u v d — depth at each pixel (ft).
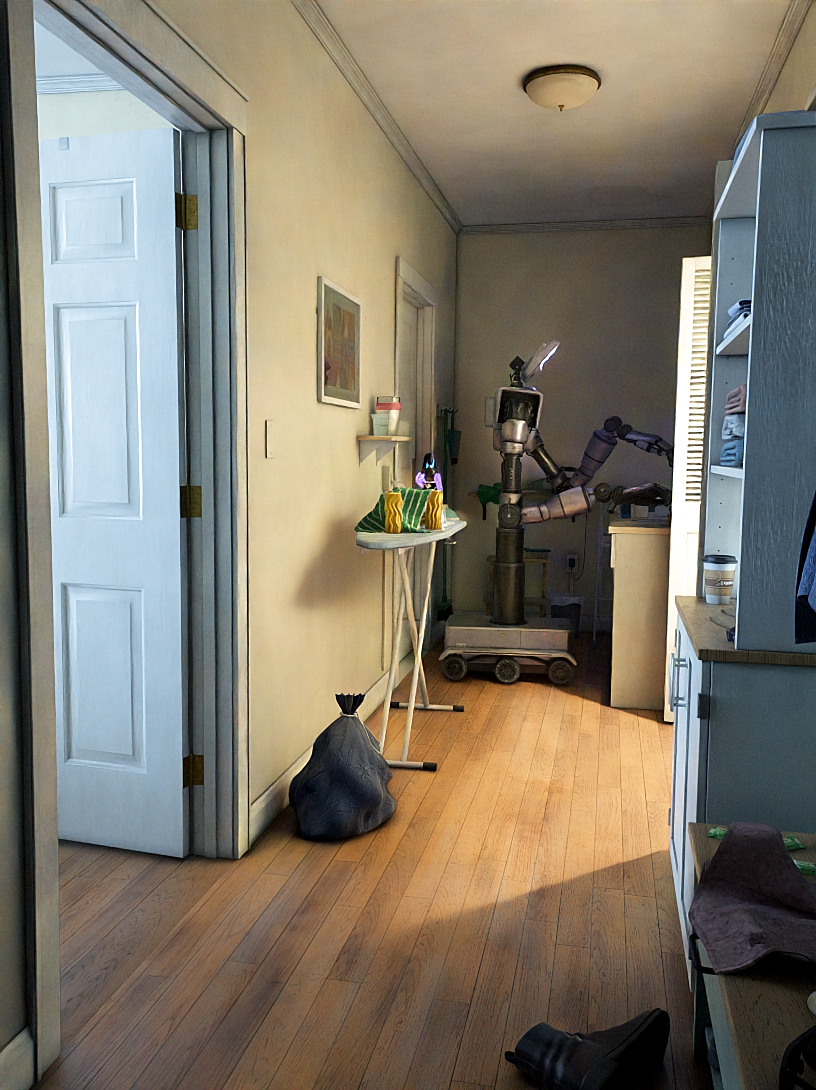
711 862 5.189
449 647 16.685
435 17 10.930
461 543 21.658
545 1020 6.806
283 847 9.650
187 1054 6.395
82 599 9.400
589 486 20.975
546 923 8.176
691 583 13.872
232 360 8.892
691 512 13.768
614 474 20.844
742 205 7.982
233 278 8.815
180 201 8.770
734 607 7.563
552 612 20.610
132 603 9.228
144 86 7.606
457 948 7.750
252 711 9.765
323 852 9.540
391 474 15.019
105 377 9.084
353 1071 6.233
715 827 6.174
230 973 7.358
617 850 9.681
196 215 8.806
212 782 9.276
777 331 6.222
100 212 8.938
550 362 20.892
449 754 12.632
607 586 21.100
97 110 12.939
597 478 20.924
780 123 6.077
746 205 7.982
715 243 9.127
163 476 8.979
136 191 8.795
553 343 16.103
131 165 8.787
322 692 12.159
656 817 10.567
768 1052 3.943
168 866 9.201
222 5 8.538
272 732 10.376
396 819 10.402
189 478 9.108
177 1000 7.003
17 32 5.598
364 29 11.258
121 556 9.204
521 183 17.543
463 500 21.557
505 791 11.294
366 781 9.925
